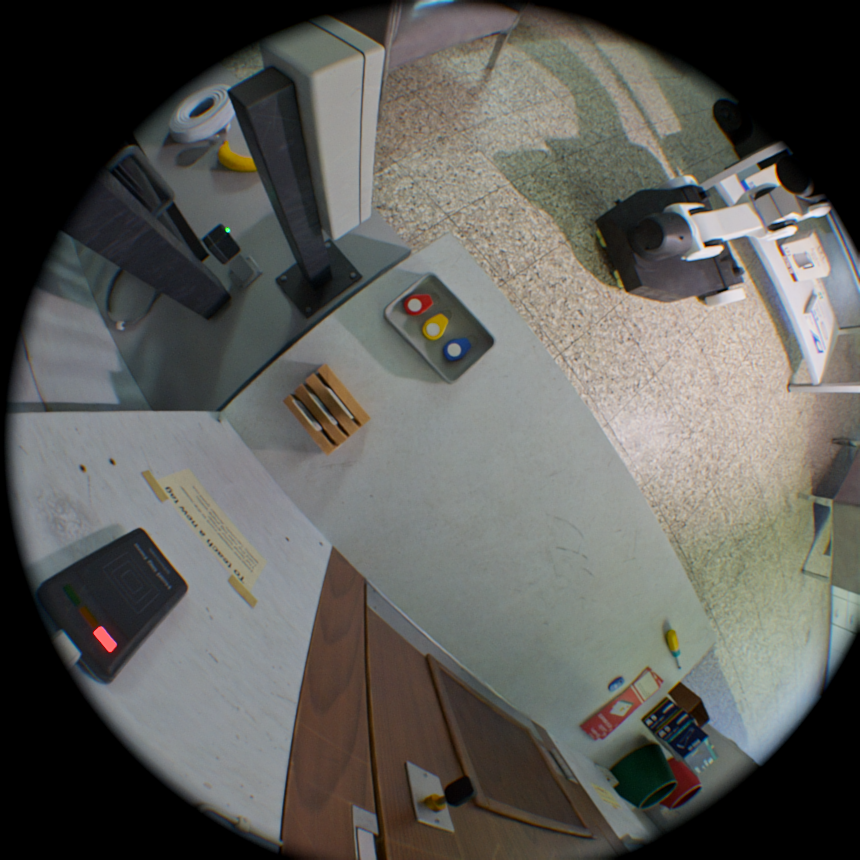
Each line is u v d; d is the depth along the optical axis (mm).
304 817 124
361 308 568
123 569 146
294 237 408
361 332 571
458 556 623
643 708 750
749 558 1621
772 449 1603
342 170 302
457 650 635
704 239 1063
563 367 1321
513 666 659
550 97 1246
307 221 394
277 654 250
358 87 195
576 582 670
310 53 152
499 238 1248
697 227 1026
